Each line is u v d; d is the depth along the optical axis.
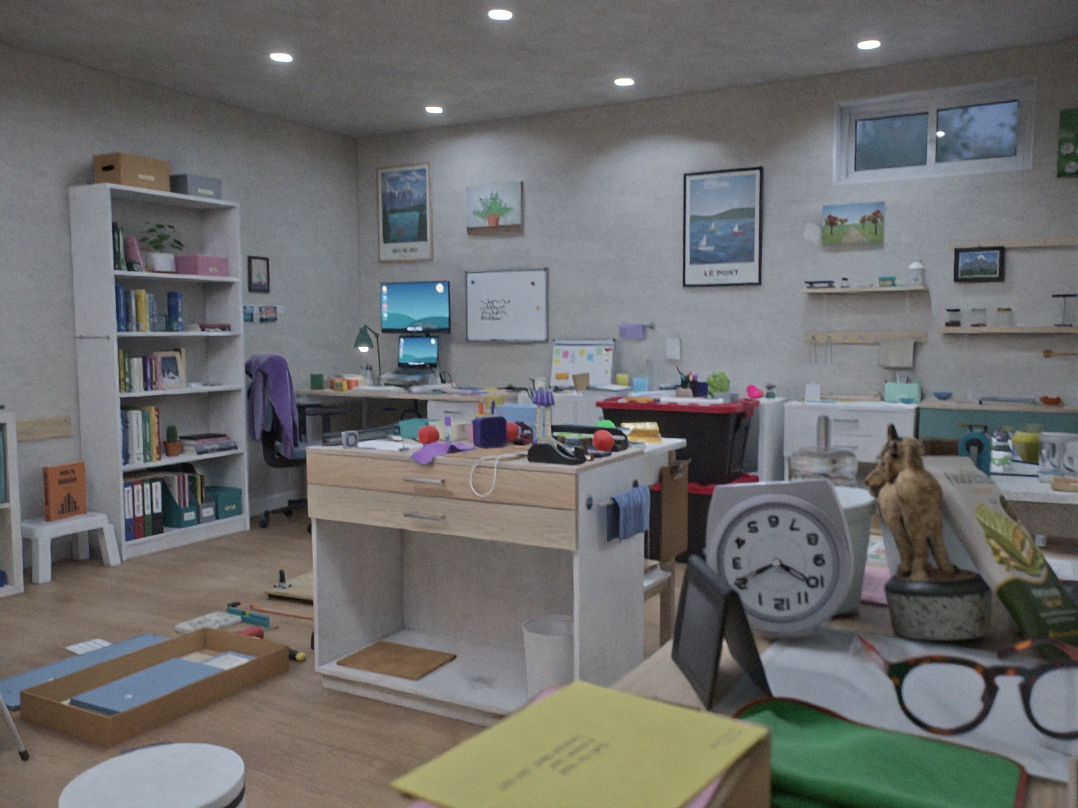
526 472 2.471
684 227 5.246
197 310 5.250
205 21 3.976
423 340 5.972
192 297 5.217
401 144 6.184
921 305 4.689
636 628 2.775
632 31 4.113
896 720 0.612
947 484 0.778
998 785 0.525
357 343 5.845
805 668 0.704
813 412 4.598
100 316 4.529
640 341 5.448
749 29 4.100
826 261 4.898
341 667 2.909
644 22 3.995
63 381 4.601
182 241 5.147
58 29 4.096
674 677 0.688
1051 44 4.341
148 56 4.485
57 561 4.590
